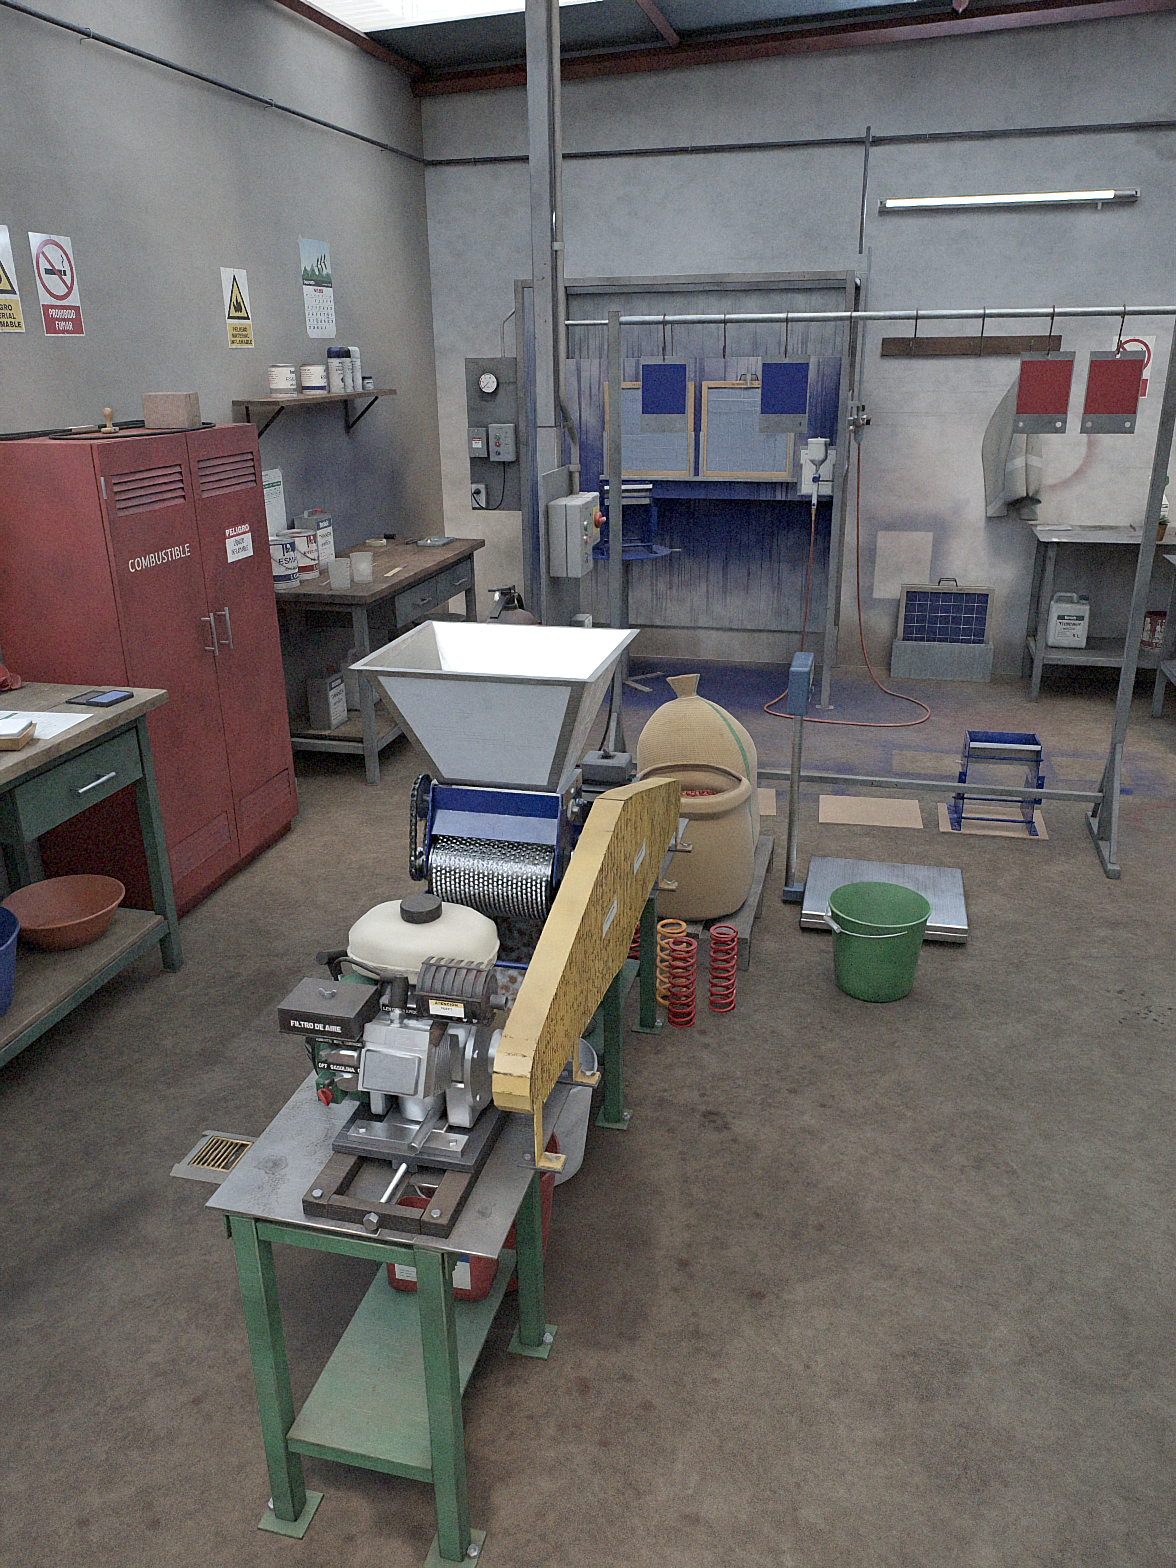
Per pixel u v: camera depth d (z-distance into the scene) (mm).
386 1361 1949
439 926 1725
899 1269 2389
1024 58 5628
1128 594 6348
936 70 5731
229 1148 2764
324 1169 1708
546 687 2013
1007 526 6377
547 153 2665
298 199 5159
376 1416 1849
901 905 3465
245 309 4804
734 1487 1939
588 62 5966
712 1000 3315
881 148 5903
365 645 4866
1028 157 5764
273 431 5098
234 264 4704
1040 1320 2260
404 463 6501
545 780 2177
